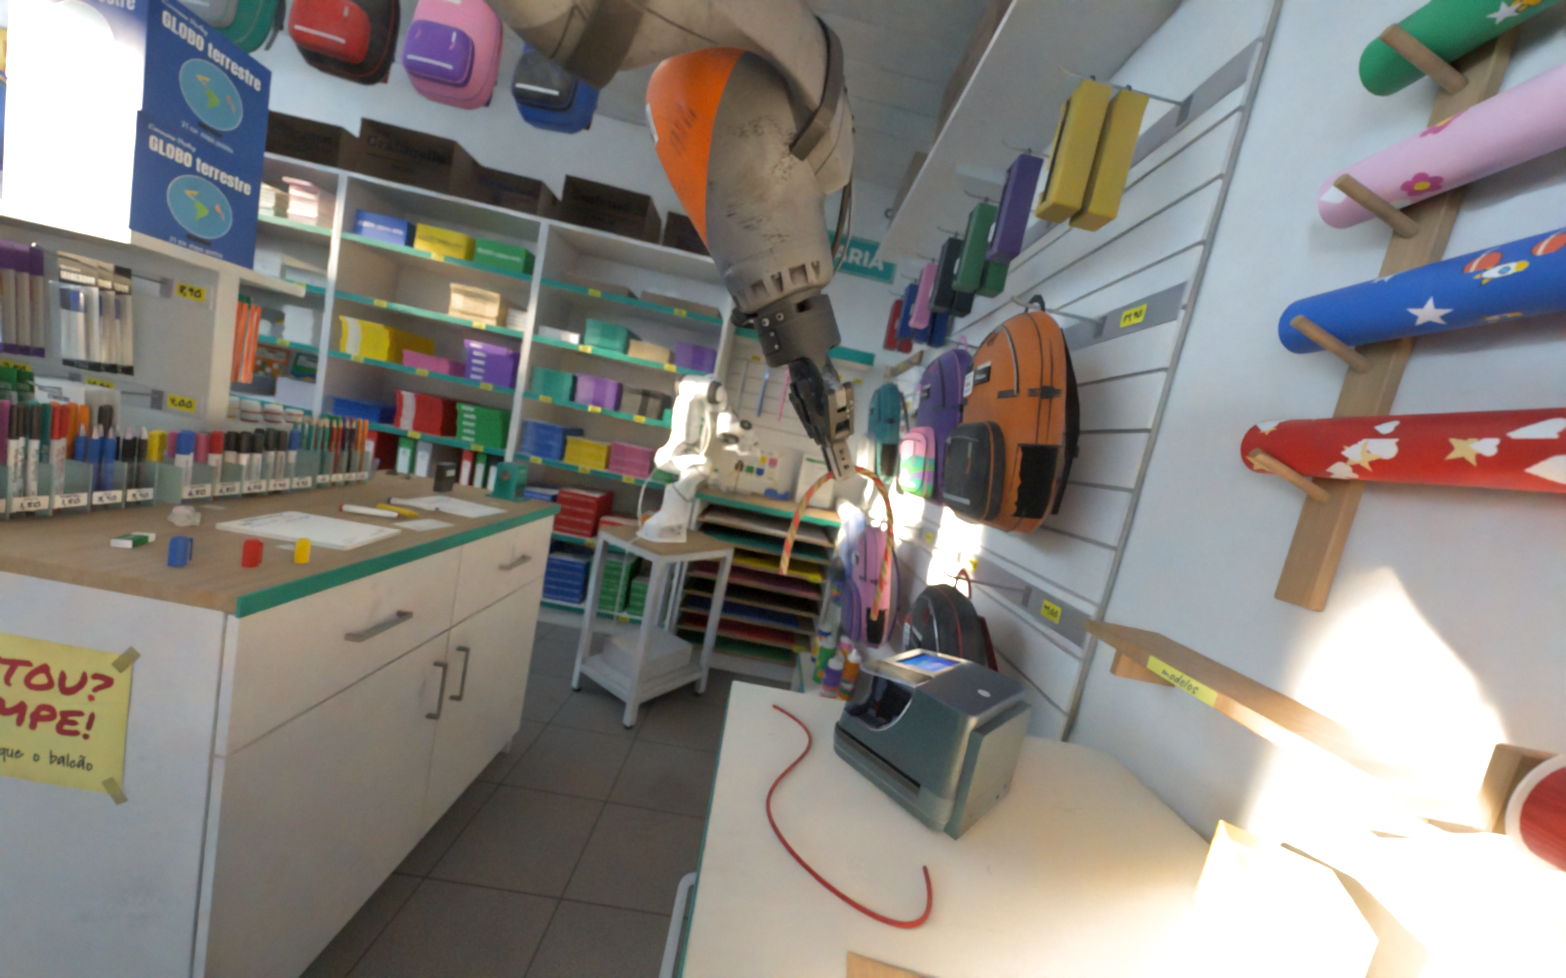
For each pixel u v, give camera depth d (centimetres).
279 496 110.6
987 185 169.6
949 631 92.5
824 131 35.9
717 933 35.3
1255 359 66.1
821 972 34.2
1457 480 40.0
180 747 68.8
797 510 49.8
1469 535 42.9
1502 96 40.9
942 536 155.7
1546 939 35.0
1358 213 51.8
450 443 260.3
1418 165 45.9
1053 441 84.1
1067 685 85.8
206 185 105.7
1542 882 35.6
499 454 261.8
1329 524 52.0
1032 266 133.2
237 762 71.3
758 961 34.0
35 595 65.7
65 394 92.4
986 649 96.6
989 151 152.3
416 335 272.7
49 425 77.7
